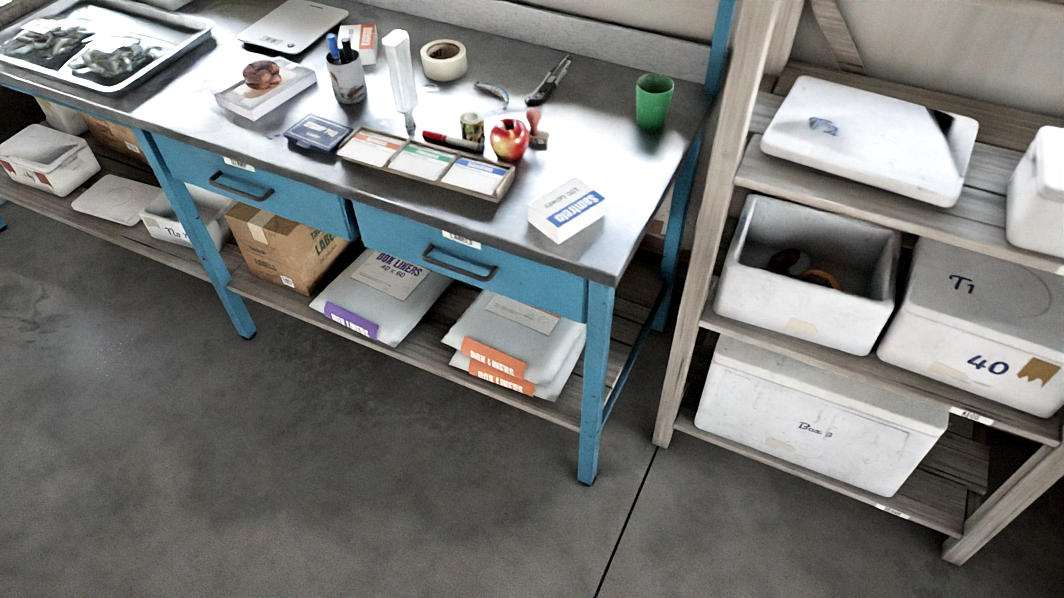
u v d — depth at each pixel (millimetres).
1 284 2426
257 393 2120
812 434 1688
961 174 1199
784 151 1259
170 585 1752
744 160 1289
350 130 1505
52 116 2518
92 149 2505
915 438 1549
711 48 1528
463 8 1775
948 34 1369
